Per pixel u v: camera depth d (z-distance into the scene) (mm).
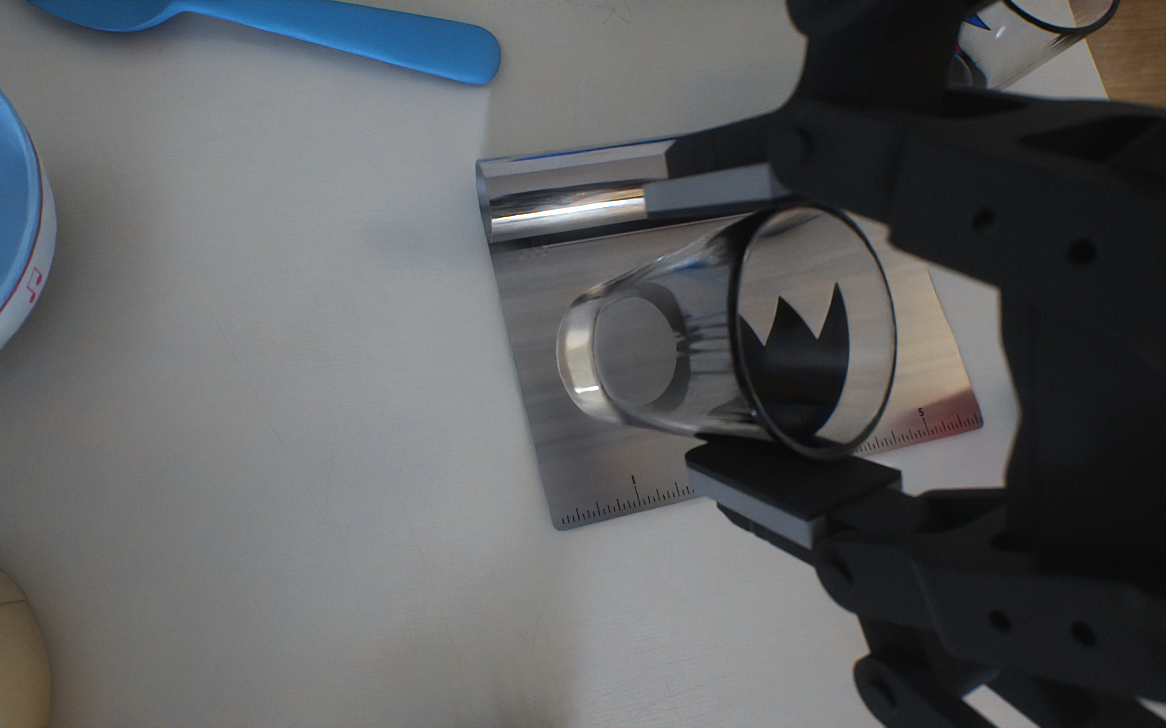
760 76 258
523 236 215
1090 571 68
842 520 111
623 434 215
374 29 230
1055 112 78
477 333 217
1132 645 64
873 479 119
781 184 95
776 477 126
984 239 66
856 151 83
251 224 215
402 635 192
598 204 211
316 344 209
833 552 107
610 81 248
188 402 199
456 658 193
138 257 207
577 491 209
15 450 189
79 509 188
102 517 188
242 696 183
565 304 223
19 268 164
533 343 218
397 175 226
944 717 95
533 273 224
